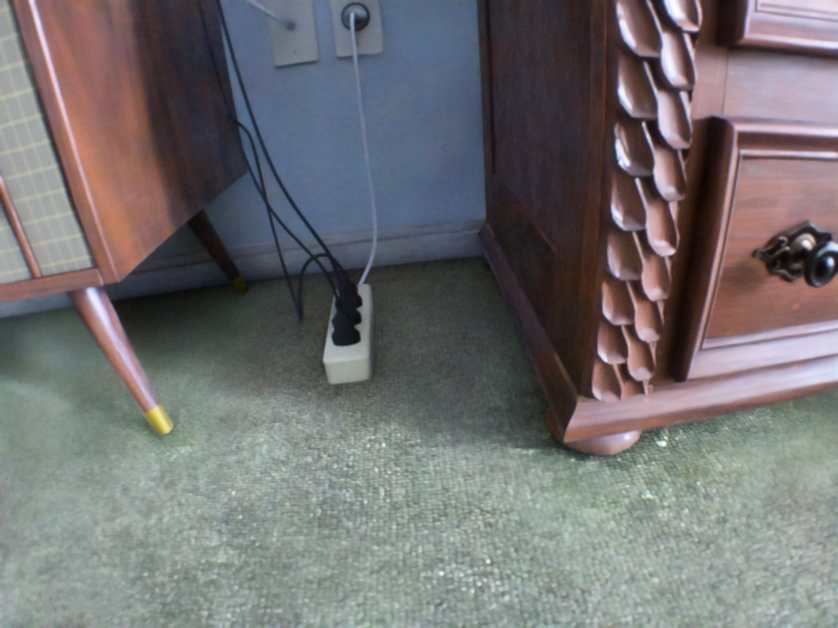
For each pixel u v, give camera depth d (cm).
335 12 62.8
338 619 30.9
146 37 40.7
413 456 45.0
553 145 40.4
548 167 42.9
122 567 34.1
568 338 41.0
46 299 81.2
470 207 81.5
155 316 75.3
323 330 66.8
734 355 37.2
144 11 39.9
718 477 38.6
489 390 52.7
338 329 55.3
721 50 25.5
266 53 65.5
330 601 32.2
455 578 33.5
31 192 32.3
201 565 34.8
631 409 39.5
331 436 48.1
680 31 23.8
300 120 71.5
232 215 78.4
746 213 31.5
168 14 45.0
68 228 34.4
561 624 29.4
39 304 81.5
